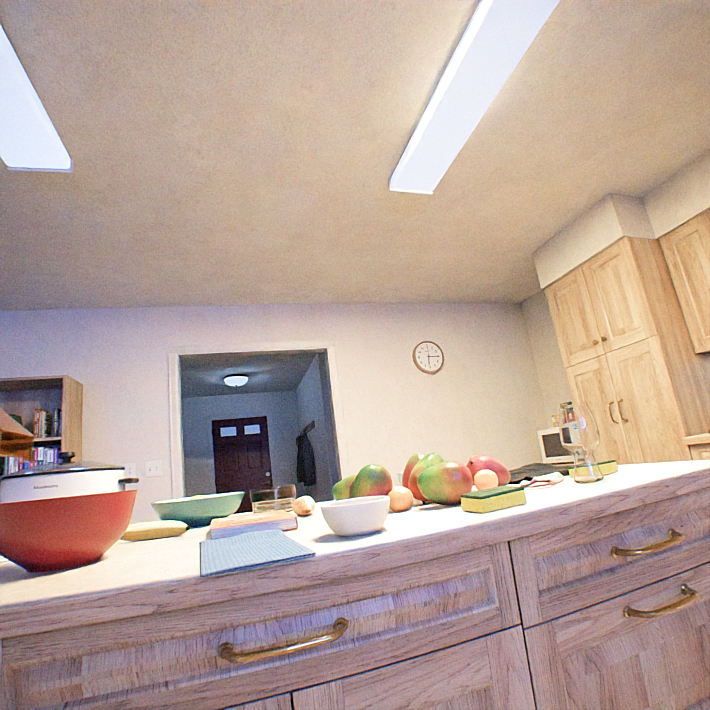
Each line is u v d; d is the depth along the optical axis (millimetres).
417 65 1452
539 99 1665
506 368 3954
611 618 685
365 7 1226
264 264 2769
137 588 478
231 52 1310
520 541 673
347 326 3585
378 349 3613
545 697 615
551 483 948
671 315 2283
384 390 3531
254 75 1406
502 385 3890
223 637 521
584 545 715
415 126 1746
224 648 506
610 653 672
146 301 3041
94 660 473
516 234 2798
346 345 3537
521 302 4197
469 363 3845
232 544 682
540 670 625
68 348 2892
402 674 566
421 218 2473
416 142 1758
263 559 524
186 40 1246
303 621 554
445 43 1378
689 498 808
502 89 1598
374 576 592
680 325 2285
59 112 1415
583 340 2719
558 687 626
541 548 681
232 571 490
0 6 1059
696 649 721
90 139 1555
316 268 2932
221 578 508
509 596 643
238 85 1436
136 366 3003
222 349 3215
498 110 1705
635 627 696
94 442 2790
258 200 2102
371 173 2018
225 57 1324
